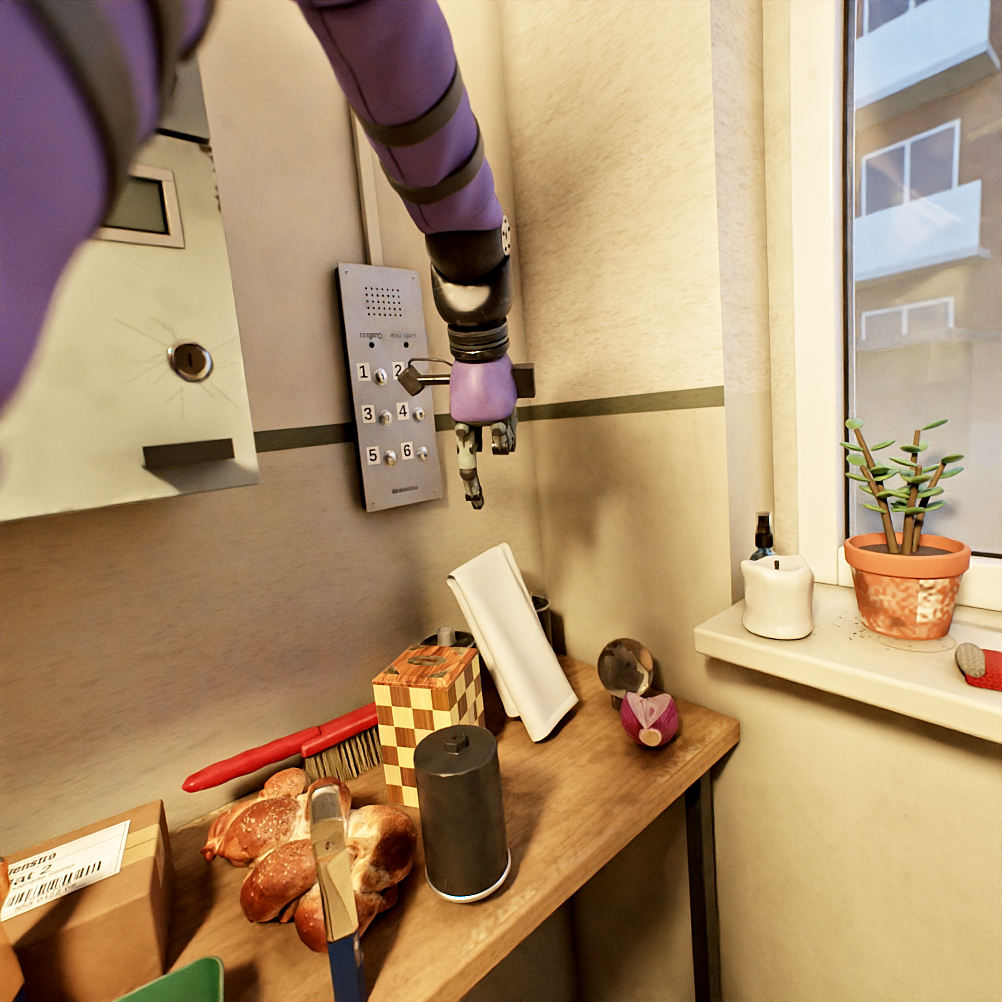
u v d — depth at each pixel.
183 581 0.608
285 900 0.449
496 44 0.856
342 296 0.691
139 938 0.432
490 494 0.886
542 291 0.874
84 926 0.414
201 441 0.372
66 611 0.543
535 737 0.690
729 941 0.782
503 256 0.485
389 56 0.299
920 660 0.511
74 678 0.550
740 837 0.742
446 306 0.501
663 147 0.679
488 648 0.705
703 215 0.653
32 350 0.095
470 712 0.627
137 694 0.585
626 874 0.925
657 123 0.681
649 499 0.776
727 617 0.655
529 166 0.855
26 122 0.082
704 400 0.688
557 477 0.911
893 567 0.537
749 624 0.604
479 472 0.870
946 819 0.554
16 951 0.396
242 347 0.638
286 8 0.654
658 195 0.694
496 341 0.520
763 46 0.692
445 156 0.366
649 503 0.777
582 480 0.869
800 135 0.672
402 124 0.336
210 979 0.406
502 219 0.465
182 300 0.380
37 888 0.447
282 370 0.669
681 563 0.751
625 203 0.733
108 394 0.355
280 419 0.670
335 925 0.388
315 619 0.708
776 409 0.746
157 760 0.599
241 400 0.407
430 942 0.448
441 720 0.579
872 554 0.551
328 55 0.311
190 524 0.611
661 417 0.741
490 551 0.778
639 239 0.725
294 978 0.431
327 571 0.716
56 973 0.408
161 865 0.488
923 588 0.532
